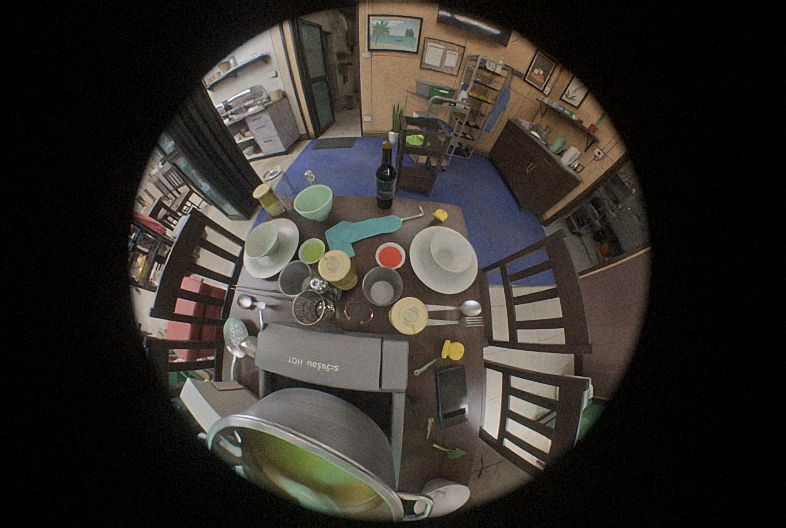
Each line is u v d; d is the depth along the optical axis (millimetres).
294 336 206
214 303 362
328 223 403
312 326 277
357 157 1782
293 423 82
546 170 1062
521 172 1456
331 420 107
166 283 178
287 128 1585
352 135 2122
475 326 312
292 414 94
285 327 219
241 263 511
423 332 303
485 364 498
